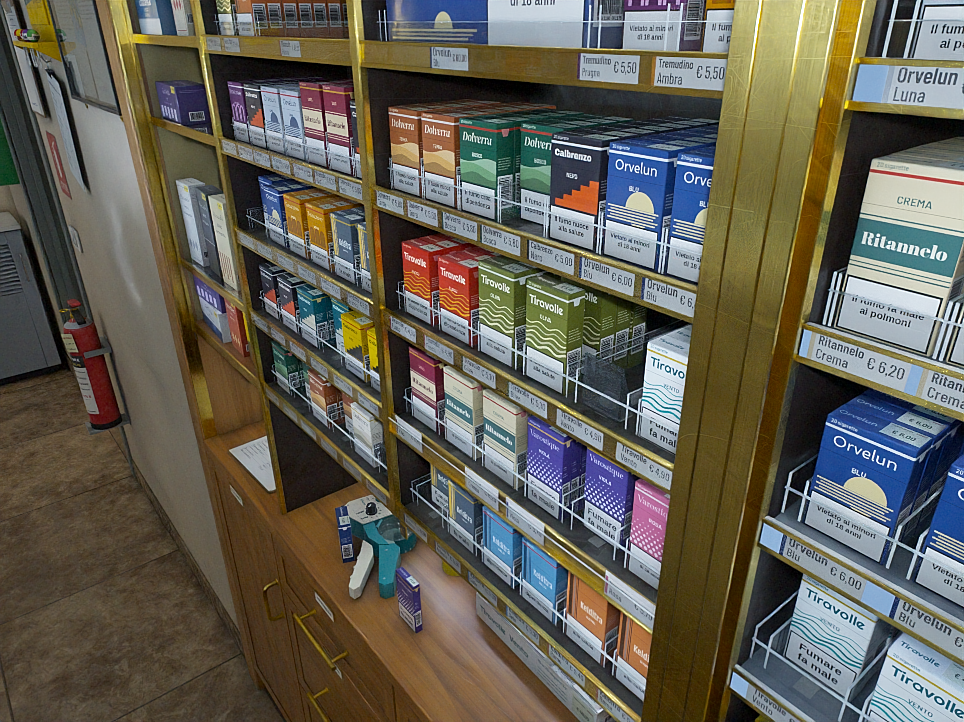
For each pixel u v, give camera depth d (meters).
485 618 1.168
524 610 0.802
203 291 1.499
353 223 0.895
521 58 0.540
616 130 0.575
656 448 0.575
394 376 0.889
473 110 0.708
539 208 0.638
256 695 2.073
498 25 0.585
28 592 2.458
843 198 0.400
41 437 3.369
